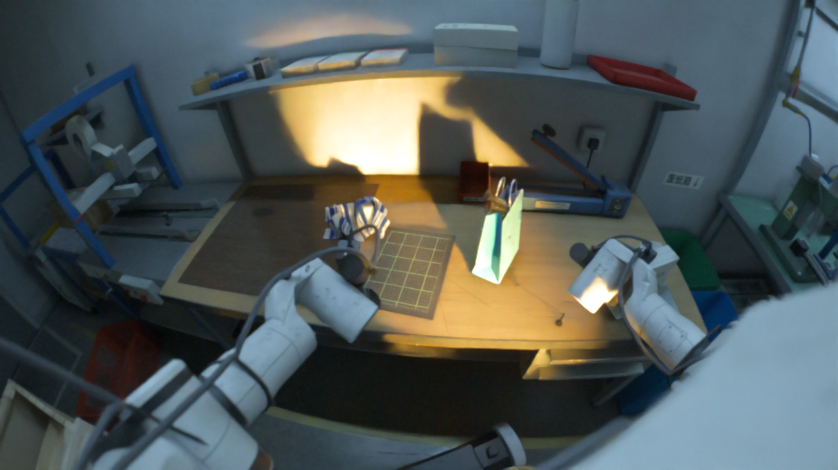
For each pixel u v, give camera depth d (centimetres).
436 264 86.1
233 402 22.7
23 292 120.3
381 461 108.1
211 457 16.5
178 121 108.2
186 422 16.4
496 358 121.1
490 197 67.5
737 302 122.2
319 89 98.6
